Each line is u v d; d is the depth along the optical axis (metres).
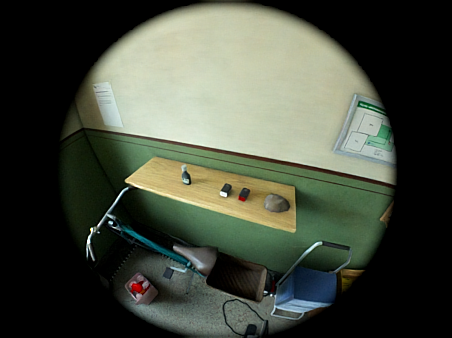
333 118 0.538
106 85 0.780
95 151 1.243
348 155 0.575
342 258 1.009
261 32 0.452
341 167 0.636
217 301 1.327
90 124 1.046
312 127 0.585
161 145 0.918
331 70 0.450
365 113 0.470
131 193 1.455
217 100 0.649
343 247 0.798
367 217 0.732
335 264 1.081
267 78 0.537
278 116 0.606
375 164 0.569
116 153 1.138
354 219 0.771
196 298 1.341
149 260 1.617
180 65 0.604
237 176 0.838
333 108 0.518
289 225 0.592
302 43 0.433
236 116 0.664
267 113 0.614
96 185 1.340
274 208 0.639
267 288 0.955
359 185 0.650
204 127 0.749
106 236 1.525
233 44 0.502
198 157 0.878
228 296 1.365
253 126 0.666
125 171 1.248
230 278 0.884
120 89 0.769
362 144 0.534
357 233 0.822
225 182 0.796
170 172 0.858
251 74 0.546
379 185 0.610
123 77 0.718
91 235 0.807
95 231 0.831
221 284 0.861
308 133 0.605
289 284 0.996
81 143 1.124
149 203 1.441
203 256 0.810
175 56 0.586
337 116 0.528
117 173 1.321
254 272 0.902
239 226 1.161
